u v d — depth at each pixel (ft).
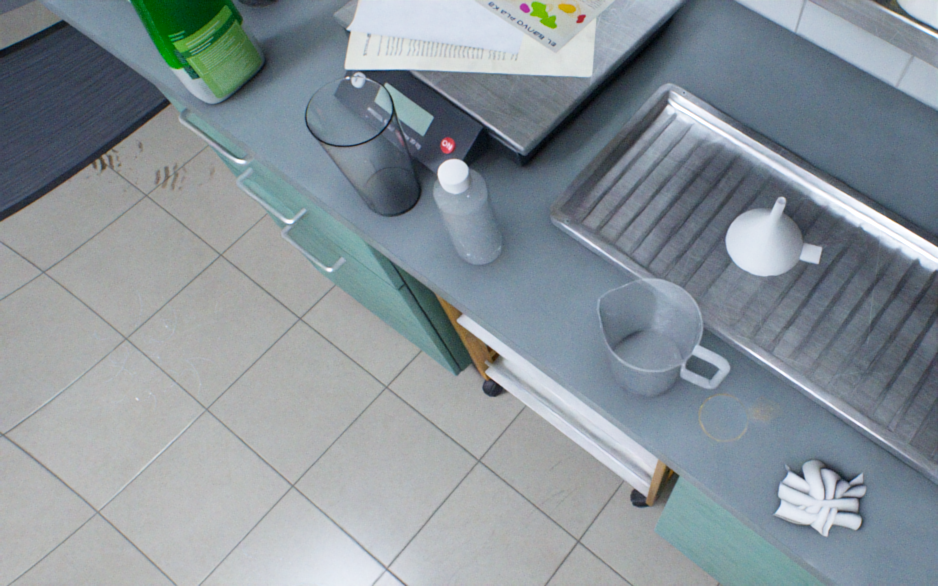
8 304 5.709
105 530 5.042
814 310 2.449
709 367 2.385
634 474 4.643
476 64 2.674
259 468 5.209
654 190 2.639
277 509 5.095
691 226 2.579
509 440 5.289
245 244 5.929
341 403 5.400
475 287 2.500
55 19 6.810
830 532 2.179
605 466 5.214
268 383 5.461
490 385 5.280
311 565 4.949
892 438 2.220
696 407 2.331
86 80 6.544
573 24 2.748
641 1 2.801
